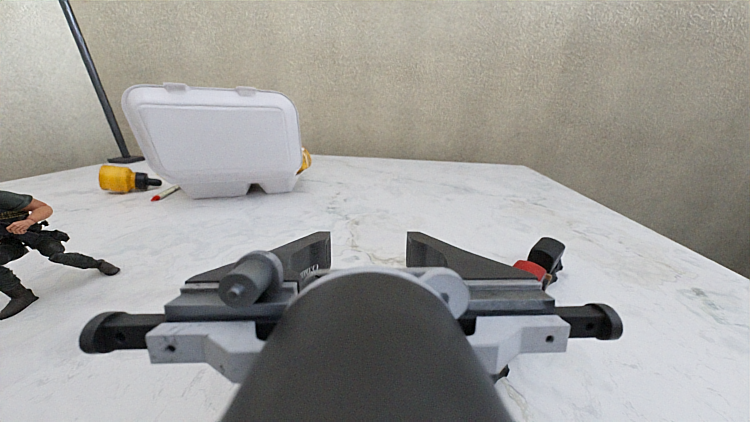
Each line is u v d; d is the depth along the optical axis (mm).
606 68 820
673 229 1036
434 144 960
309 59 869
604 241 375
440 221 421
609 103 861
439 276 70
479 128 924
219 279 92
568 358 195
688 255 345
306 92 915
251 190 534
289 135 430
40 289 244
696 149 902
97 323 77
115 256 298
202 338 74
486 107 893
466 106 897
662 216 1016
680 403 167
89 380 168
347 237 360
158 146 375
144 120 354
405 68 860
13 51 752
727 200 971
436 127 934
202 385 167
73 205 431
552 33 791
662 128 882
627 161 936
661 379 182
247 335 73
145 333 79
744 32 757
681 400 169
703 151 904
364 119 940
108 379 169
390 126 944
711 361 196
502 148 949
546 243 270
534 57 821
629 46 791
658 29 768
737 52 778
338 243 343
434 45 826
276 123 410
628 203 1003
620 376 183
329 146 992
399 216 435
